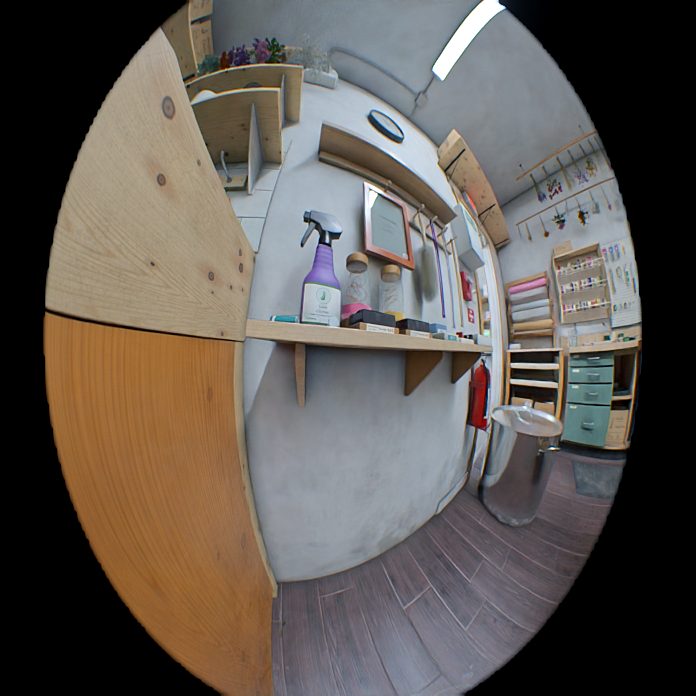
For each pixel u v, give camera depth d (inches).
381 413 15.35
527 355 34.91
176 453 2.66
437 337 10.56
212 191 3.96
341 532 12.64
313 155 14.52
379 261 16.50
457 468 21.94
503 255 46.65
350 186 16.04
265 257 12.17
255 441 10.81
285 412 12.05
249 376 11.17
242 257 8.83
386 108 24.39
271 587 6.35
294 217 13.32
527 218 24.76
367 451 14.52
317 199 14.32
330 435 13.29
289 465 11.67
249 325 5.21
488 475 16.79
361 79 19.38
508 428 14.76
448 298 21.57
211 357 6.05
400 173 16.36
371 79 18.95
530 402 24.52
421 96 19.27
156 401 2.16
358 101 20.04
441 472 19.51
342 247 14.96
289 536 10.52
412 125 28.75
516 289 37.60
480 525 11.52
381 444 15.17
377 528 14.37
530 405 24.28
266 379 11.70
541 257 23.59
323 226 10.11
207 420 5.24
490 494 14.20
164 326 2.69
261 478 10.54
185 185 2.31
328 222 10.32
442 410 19.47
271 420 11.54
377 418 15.15
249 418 10.83
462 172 27.74
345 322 10.38
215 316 6.27
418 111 24.96
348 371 14.33
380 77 17.81
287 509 10.98
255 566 5.58
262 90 4.67
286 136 13.25
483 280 62.62
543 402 19.06
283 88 8.18
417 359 14.74
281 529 10.37
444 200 18.23
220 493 4.96
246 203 11.22
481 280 64.11
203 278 4.84
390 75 16.31
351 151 14.37
